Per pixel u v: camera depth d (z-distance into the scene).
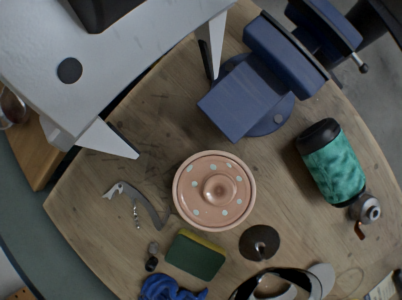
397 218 0.300
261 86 0.246
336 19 0.193
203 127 0.350
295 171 0.332
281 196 0.337
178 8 0.052
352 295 0.318
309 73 0.203
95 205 0.386
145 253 0.376
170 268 0.370
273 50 0.207
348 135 0.315
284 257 0.340
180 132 0.355
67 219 0.400
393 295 0.293
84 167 0.385
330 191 0.267
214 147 0.349
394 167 1.076
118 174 0.375
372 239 0.311
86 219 0.391
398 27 0.247
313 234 0.331
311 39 0.245
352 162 0.248
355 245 0.318
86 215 0.391
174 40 0.058
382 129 1.085
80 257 0.417
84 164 0.385
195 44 0.345
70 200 0.395
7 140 0.436
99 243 0.390
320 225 0.328
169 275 0.372
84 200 0.389
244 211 0.271
